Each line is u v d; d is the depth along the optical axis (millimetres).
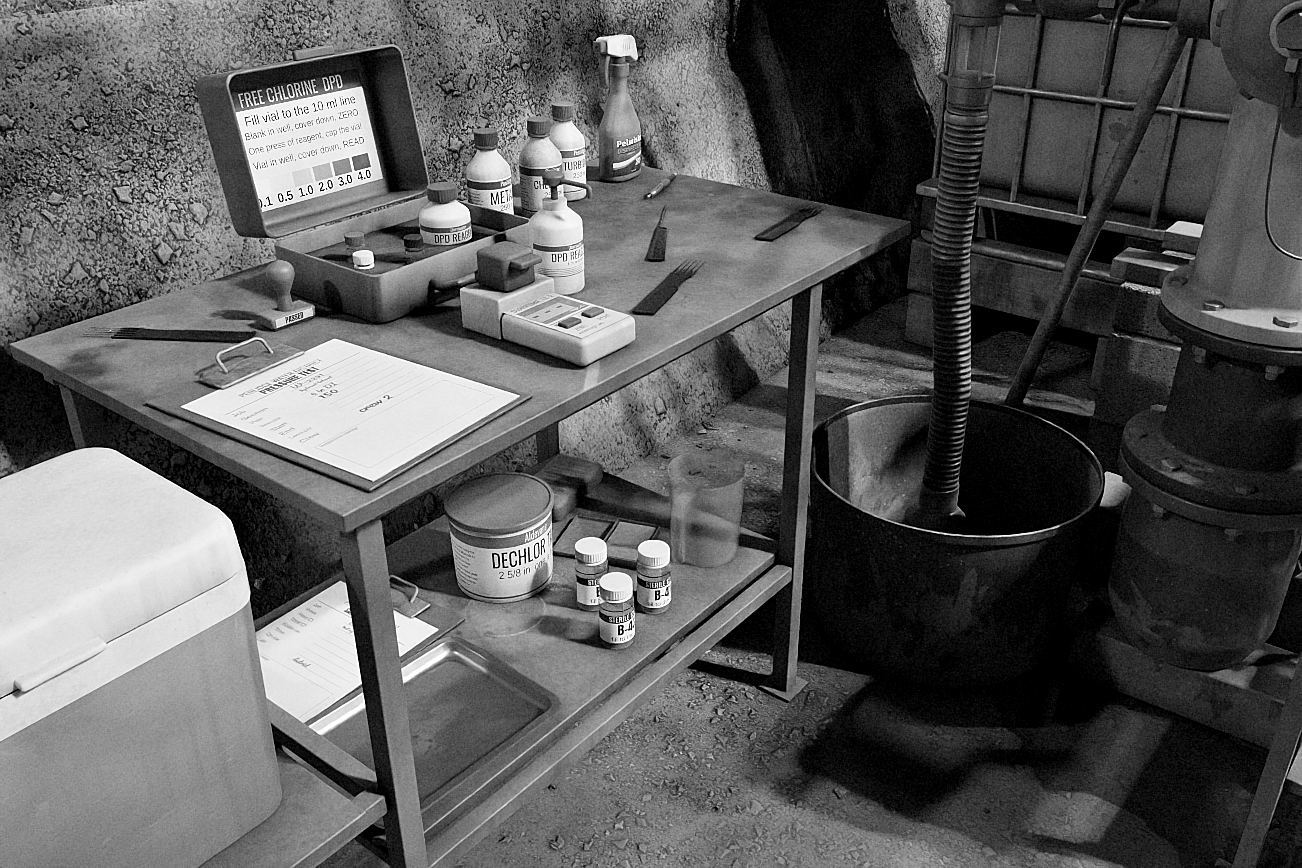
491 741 1447
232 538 1038
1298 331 1512
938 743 1829
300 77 1527
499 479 1760
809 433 1720
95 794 995
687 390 2785
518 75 2550
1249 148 1500
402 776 1215
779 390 2955
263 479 1062
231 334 1341
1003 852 1637
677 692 1942
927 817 1695
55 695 934
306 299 1444
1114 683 1927
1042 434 2102
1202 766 1782
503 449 1136
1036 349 2601
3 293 1863
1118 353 2286
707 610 1698
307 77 1535
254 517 2063
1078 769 1778
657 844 1654
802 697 1928
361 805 1210
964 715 1886
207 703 1061
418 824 1260
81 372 1258
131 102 1977
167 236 2042
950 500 2078
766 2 3282
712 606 1707
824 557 1985
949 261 1890
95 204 1985
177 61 2008
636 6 2849
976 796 1730
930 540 1782
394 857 1274
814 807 1714
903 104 3750
